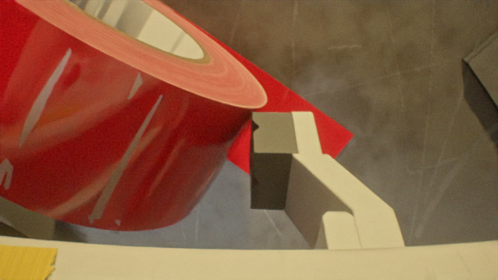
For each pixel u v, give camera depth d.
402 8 0.151
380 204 0.078
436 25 0.149
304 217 0.094
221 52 0.147
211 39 0.160
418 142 0.159
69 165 0.079
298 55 0.161
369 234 0.073
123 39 0.087
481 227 0.161
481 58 0.145
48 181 0.080
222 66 0.125
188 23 0.162
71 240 0.196
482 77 0.146
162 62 0.089
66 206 0.084
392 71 0.156
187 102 0.084
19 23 0.068
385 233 0.073
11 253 0.056
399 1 0.150
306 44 0.159
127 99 0.077
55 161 0.078
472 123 0.154
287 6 0.158
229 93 0.101
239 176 0.174
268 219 0.176
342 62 0.158
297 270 0.058
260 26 0.161
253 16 0.161
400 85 0.156
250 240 0.179
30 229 0.200
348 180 0.084
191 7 0.164
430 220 0.164
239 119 0.100
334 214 0.076
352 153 0.165
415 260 0.060
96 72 0.073
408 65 0.154
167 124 0.084
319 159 0.089
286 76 0.163
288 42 0.160
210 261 0.059
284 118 0.100
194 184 0.104
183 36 0.139
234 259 0.060
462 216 0.161
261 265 0.059
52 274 0.054
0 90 0.071
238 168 0.174
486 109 0.152
